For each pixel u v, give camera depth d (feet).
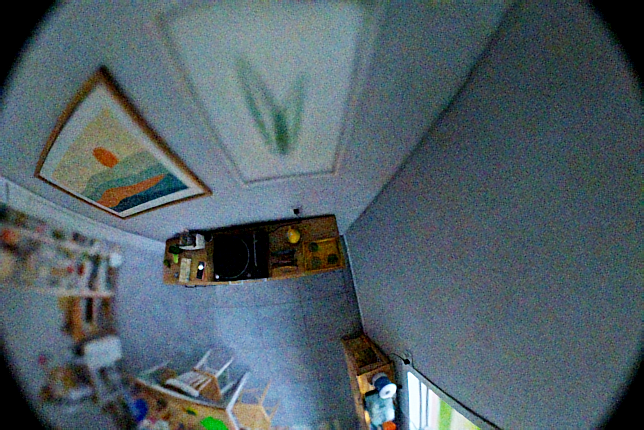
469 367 0.700
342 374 3.866
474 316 0.884
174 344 3.168
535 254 0.384
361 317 4.863
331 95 0.888
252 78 0.626
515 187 0.535
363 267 4.374
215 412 1.205
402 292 2.369
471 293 0.986
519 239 0.532
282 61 0.569
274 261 3.040
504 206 0.659
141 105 0.375
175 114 0.618
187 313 3.976
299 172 1.801
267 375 3.551
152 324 3.186
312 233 3.379
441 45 0.395
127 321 2.612
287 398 3.158
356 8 0.271
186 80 0.429
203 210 2.115
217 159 1.253
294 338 4.379
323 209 3.243
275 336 4.321
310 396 3.307
